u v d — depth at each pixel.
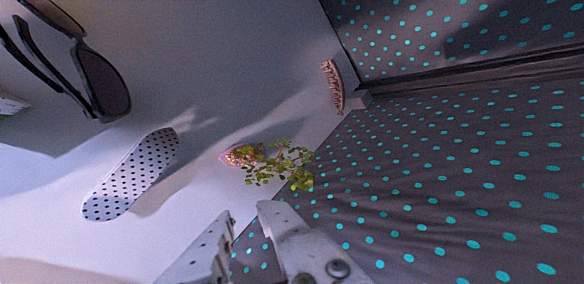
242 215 0.291
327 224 0.237
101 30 0.176
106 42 0.179
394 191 0.230
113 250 0.199
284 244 0.064
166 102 0.213
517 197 0.171
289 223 0.089
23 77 0.152
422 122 0.302
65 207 0.174
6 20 0.144
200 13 0.224
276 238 0.079
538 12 0.230
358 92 0.415
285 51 0.306
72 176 0.175
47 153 0.164
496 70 0.270
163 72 0.209
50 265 0.173
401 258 0.175
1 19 0.143
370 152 0.302
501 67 0.264
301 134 0.349
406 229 0.192
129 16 0.186
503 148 0.211
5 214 0.154
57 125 0.166
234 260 0.258
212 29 0.234
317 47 0.349
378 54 0.370
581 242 0.134
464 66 0.306
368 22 0.329
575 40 0.235
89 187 0.183
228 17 0.245
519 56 0.264
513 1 0.232
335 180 0.289
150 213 0.216
